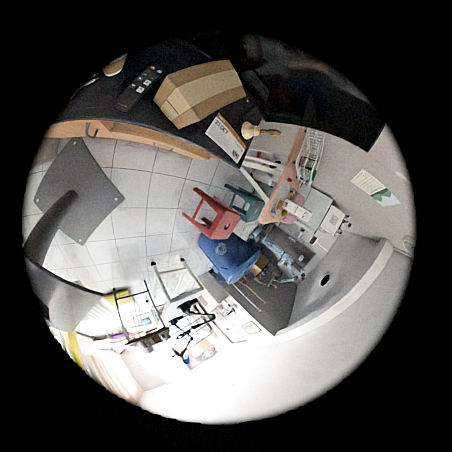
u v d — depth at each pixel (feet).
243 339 6.068
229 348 7.003
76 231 1.166
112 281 2.559
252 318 5.306
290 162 1.272
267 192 4.984
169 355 6.380
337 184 1.901
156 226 2.994
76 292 0.242
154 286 3.437
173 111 0.449
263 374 1.875
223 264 3.703
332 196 2.854
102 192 1.421
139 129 0.847
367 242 2.360
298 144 1.135
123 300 2.972
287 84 0.259
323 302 3.636
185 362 6.214
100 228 1.723
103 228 1.791
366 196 1.044
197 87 0.285
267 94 0.483
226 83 0.320
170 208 3.010
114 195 1.670
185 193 3.072
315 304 4.221
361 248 2.761
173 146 1.358
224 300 6.184
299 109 0.474
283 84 0.279
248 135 1.111
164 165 2.175
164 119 0.553
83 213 1.217
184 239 4.187
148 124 0.505
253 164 2.469
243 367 3.303
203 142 0.919
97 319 2.256
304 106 0.399
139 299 4.161
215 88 0.329
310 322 2.868
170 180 2.520
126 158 1.478
